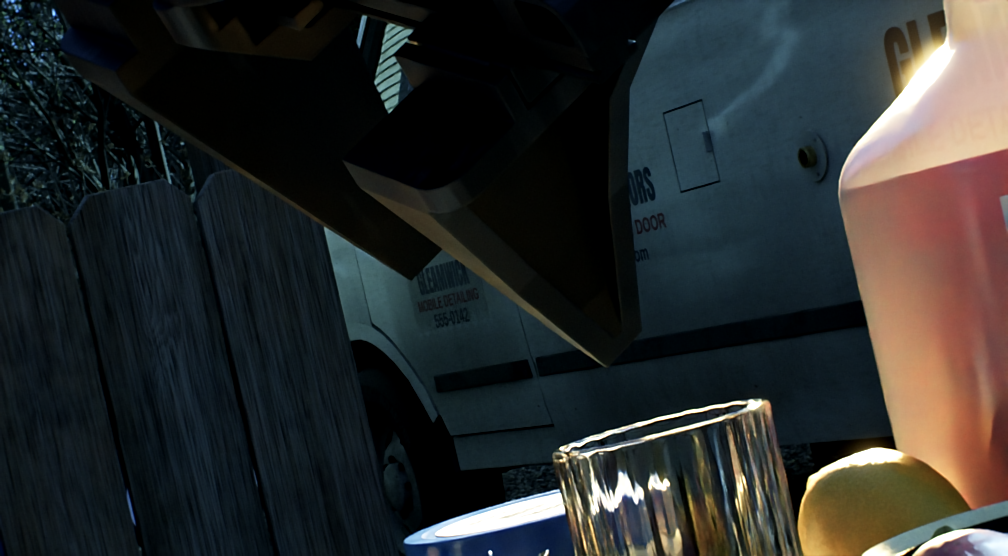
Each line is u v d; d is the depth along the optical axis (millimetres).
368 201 487
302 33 423
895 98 4546
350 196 485
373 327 7118
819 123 4792
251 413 2551
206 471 2523
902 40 4488
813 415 5093
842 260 4822
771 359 5163
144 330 2511
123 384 2495
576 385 6022
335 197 483
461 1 386
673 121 5306
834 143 4759
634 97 5446
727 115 5098
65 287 2479
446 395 6765
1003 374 803
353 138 484
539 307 420
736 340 5259
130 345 2503
